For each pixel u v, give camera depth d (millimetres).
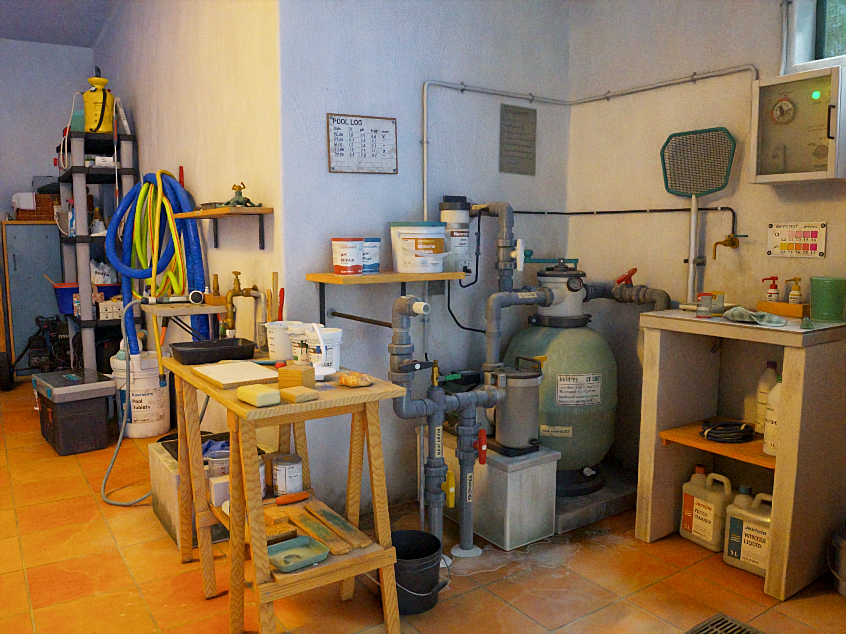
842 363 2127
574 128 3218
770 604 2065
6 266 5245
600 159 3102
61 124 5704
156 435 3907
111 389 3644
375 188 2687
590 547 2489
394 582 1897
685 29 2677
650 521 2501
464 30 2851
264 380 1868
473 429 2380
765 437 2185
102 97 4258
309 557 1737
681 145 2738
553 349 2715
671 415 2501
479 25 2894
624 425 3098
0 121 5442
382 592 1888
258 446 2758
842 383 2142
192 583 2228
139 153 4441
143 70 4186
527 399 2461
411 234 2504
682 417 2543
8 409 4494
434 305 2907
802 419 2007
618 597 2133
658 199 2854
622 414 3102
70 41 5551
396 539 2212
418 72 2746
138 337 4058
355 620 2016
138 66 4284
